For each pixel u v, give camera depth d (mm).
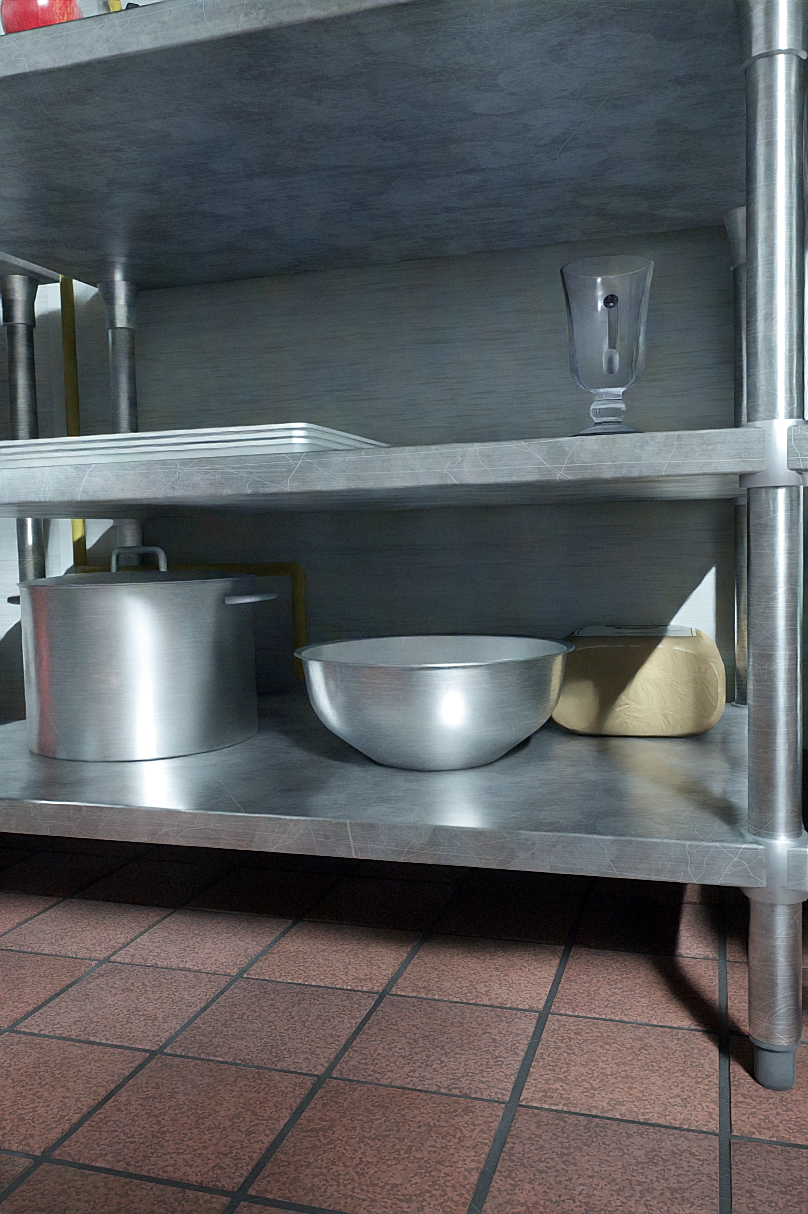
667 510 1464
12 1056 889
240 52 865
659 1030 903
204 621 1169
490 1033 907
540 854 835
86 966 1074
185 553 1704
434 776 1034
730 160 1151
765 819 785
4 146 1054
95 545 1756
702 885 1267
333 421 1607
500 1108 788
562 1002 962
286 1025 932
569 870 829
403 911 1207
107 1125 779
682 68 917
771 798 781
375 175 1168
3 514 1248
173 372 1686
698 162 1154
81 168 1121
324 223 1341
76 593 1131
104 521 1747
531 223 1365
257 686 1683
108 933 1163
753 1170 704
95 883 1345
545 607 1528
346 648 1217
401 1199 683
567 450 804
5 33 943
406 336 1561
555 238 1438
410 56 880
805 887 774
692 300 1432
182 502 1024
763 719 780
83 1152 745
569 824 851
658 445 783
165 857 1439
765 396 762
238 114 991
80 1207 683
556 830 835
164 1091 825
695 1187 687
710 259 1421
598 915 1178
